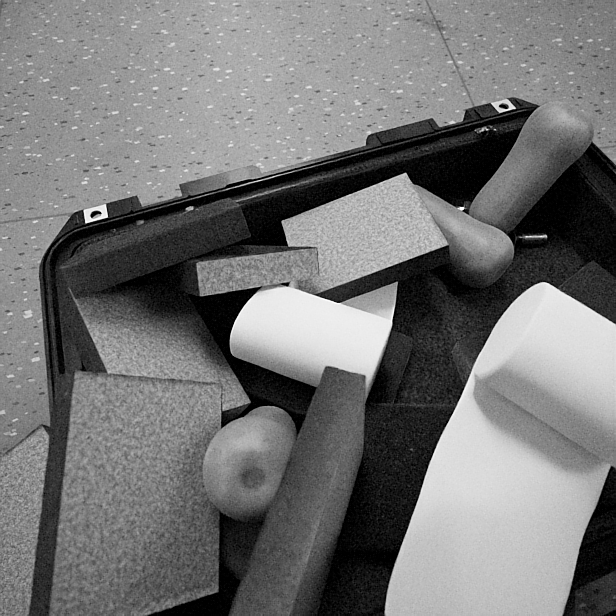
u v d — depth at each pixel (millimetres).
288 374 341
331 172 448
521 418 292
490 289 456
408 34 665
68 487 236
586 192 443
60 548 227
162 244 321
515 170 435
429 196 453
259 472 254
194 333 384
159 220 417
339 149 569
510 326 273
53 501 235
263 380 386
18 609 340
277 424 272
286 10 685
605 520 288
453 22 679
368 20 678
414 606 257
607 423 247
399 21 678
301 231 434
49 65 626
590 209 444
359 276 386
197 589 276
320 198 459
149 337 354
